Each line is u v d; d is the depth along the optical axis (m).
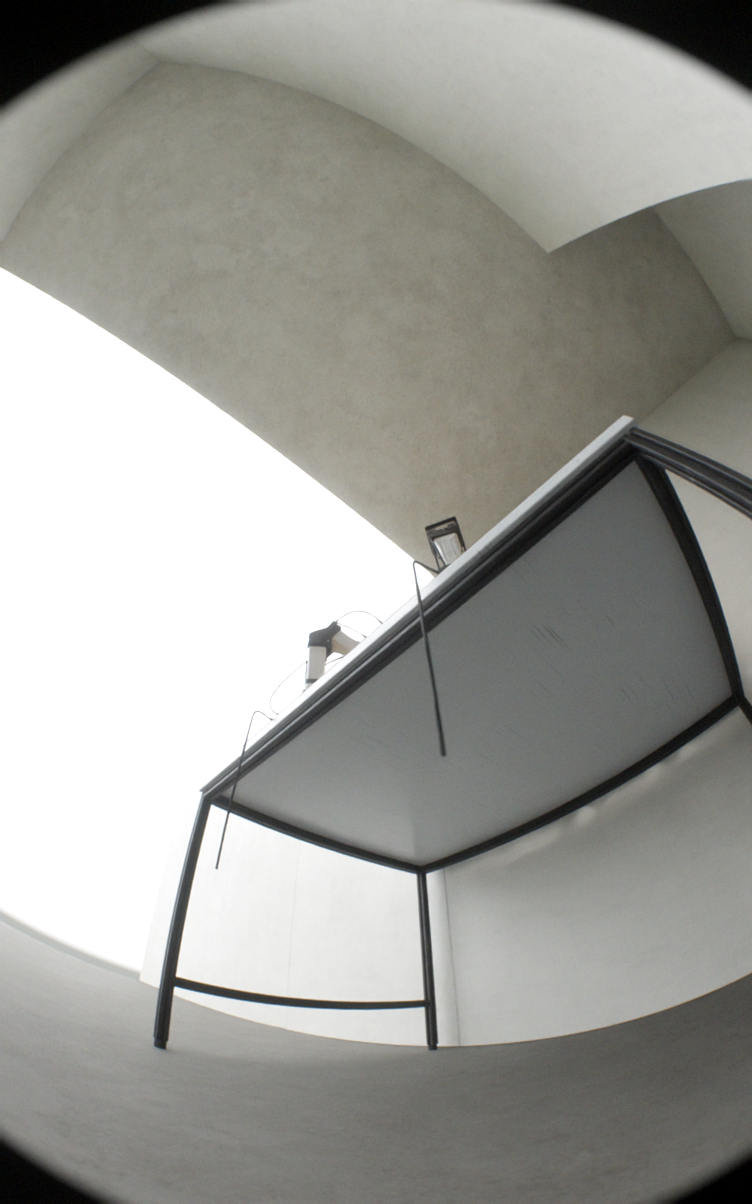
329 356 1.864
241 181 1.122
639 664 0.808
